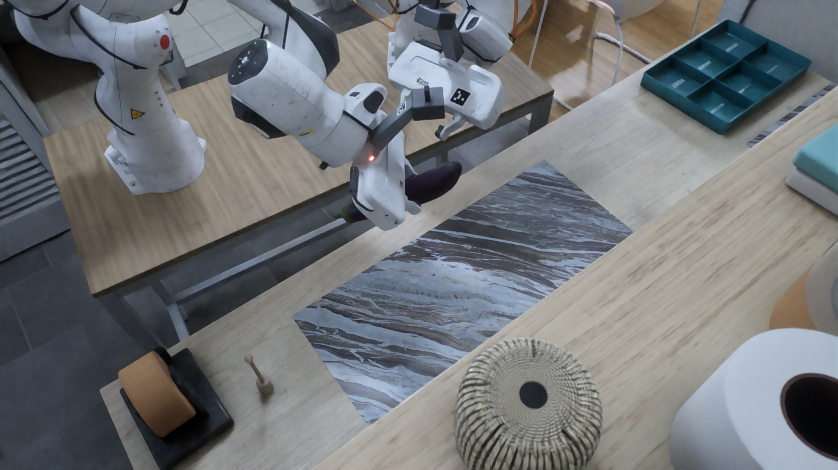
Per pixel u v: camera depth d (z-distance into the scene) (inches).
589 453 11.08
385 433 13.76
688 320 15.37
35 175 78.82
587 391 11.39
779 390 10.99
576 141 46.80
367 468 13.31
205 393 34.05
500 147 95.87
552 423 11.01
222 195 46.92
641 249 16.72
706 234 16.99
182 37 115.10
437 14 31.25
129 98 40.23
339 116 29.81
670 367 14.61
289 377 35.43
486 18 35.18
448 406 14.12
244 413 34.18
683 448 12.67
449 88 35.71
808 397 11.78
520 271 39.56
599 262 16.49
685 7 117.68
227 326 37.57
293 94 28.25
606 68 107.11
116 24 35.67
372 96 31.03
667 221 17.30
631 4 84.64
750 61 51.93
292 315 37.90
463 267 39.84
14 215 80.46
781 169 18.41
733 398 10.91
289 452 32.81
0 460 67.89
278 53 27.98
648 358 14.76
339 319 37.66
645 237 16.97
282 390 34.96
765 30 55.85
